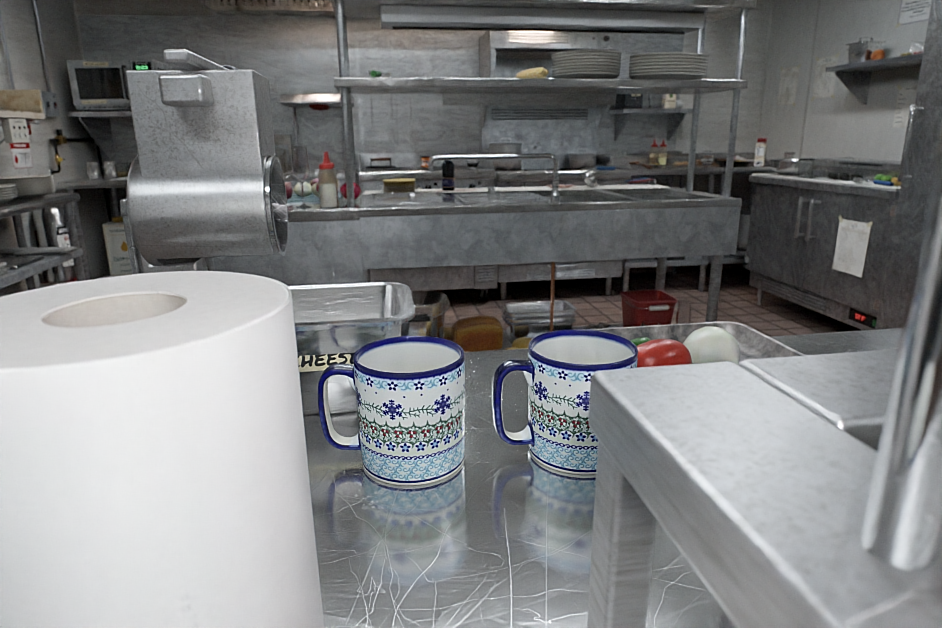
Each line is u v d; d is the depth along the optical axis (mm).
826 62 4200
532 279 4250
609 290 4452
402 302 621
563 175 4035
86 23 4055
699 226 2345
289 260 2142
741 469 162
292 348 236
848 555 128
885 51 3703
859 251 3125
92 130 3962
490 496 459
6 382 166
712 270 2451
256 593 220
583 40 4124
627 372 229
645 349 627
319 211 2109
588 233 2284
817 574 123
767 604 127
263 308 223
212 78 513
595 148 4715
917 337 114
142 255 547
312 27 4278
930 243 111
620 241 2312
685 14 2261
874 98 3811
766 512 143
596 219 2273
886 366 232
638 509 221
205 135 525
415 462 468
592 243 2297
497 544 405
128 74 503
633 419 195
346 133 2107
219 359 193
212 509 200
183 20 4141
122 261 4073
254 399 208
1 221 3134
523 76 2292
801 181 3478
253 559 217
